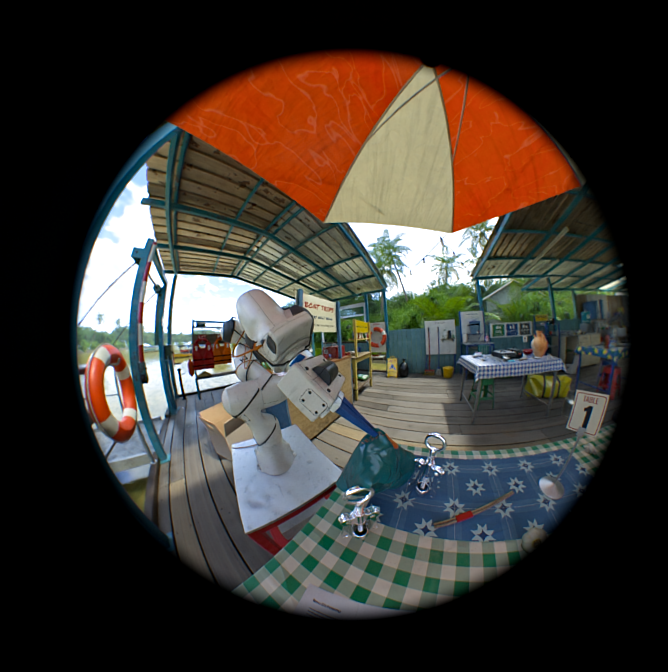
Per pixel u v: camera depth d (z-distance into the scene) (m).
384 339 3.655
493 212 0.452
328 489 0.299
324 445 1.120
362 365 4.136
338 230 1.886
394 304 20.612
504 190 0.278
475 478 0.155
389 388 2.586
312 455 0.449
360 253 2.296
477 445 0.732
